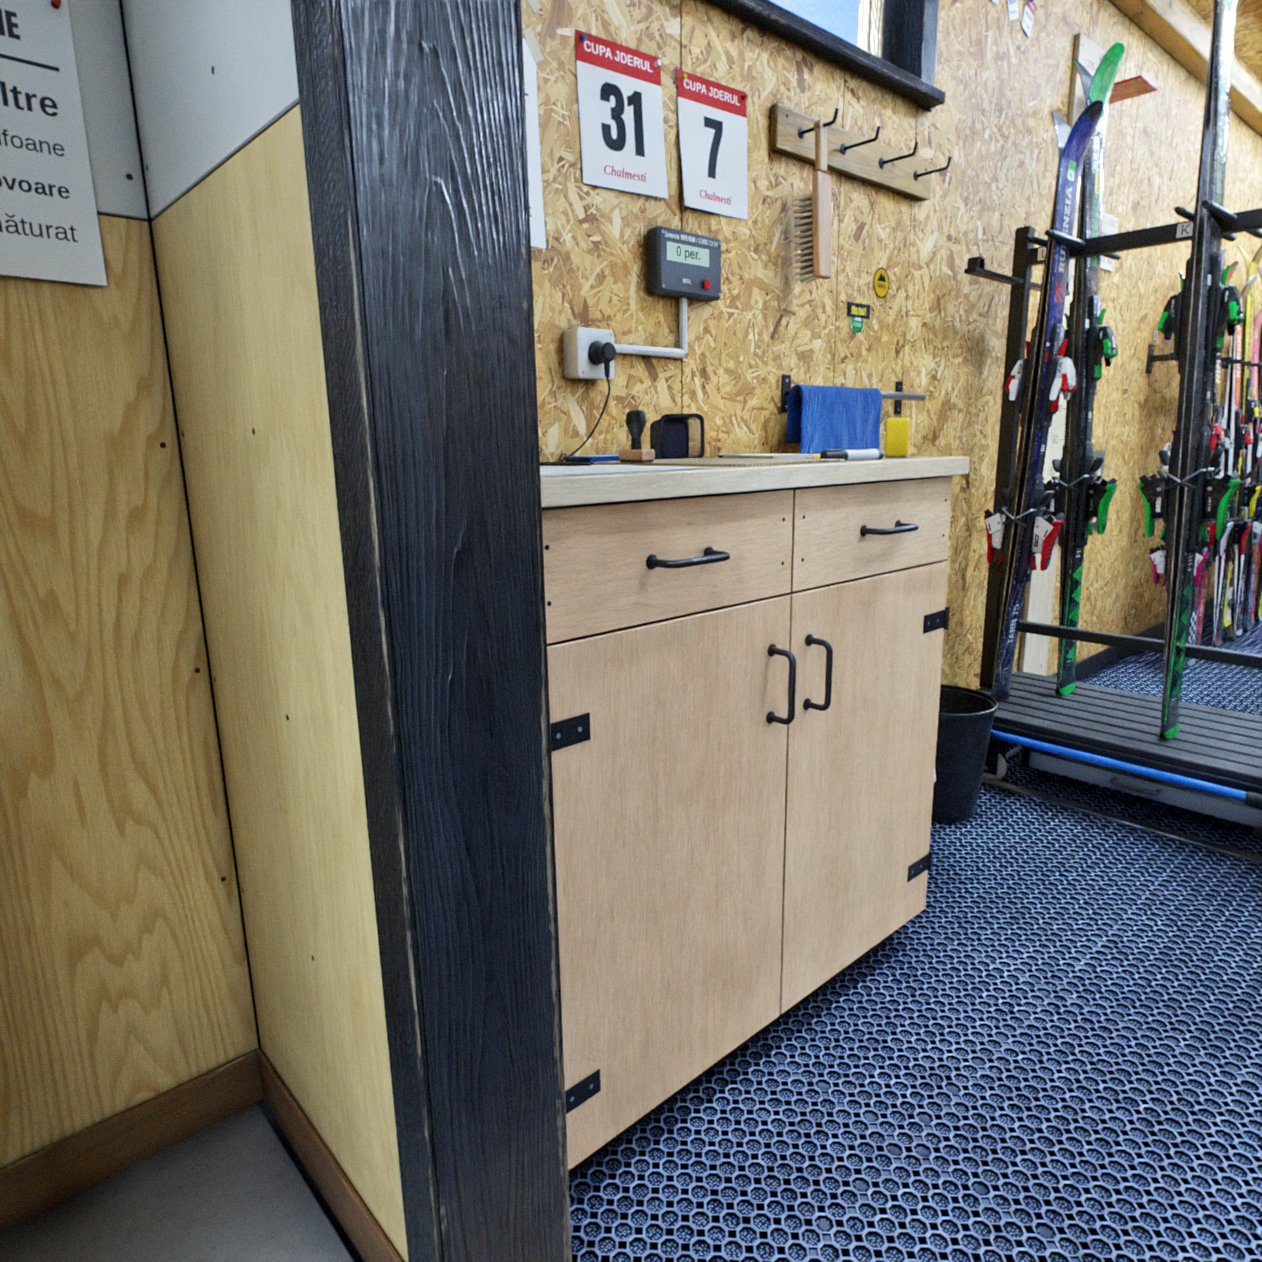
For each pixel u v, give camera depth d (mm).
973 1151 1148
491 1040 822
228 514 951
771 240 1719
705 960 1145
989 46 2159
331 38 586
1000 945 1609
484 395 707
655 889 1052
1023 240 2219
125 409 1004
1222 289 1844
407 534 679
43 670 989
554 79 1325
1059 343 2119
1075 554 2337
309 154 640
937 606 1431
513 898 813
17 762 986
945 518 1402
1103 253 2103
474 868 776
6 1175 1038
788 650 1163
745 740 1129
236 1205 1078
